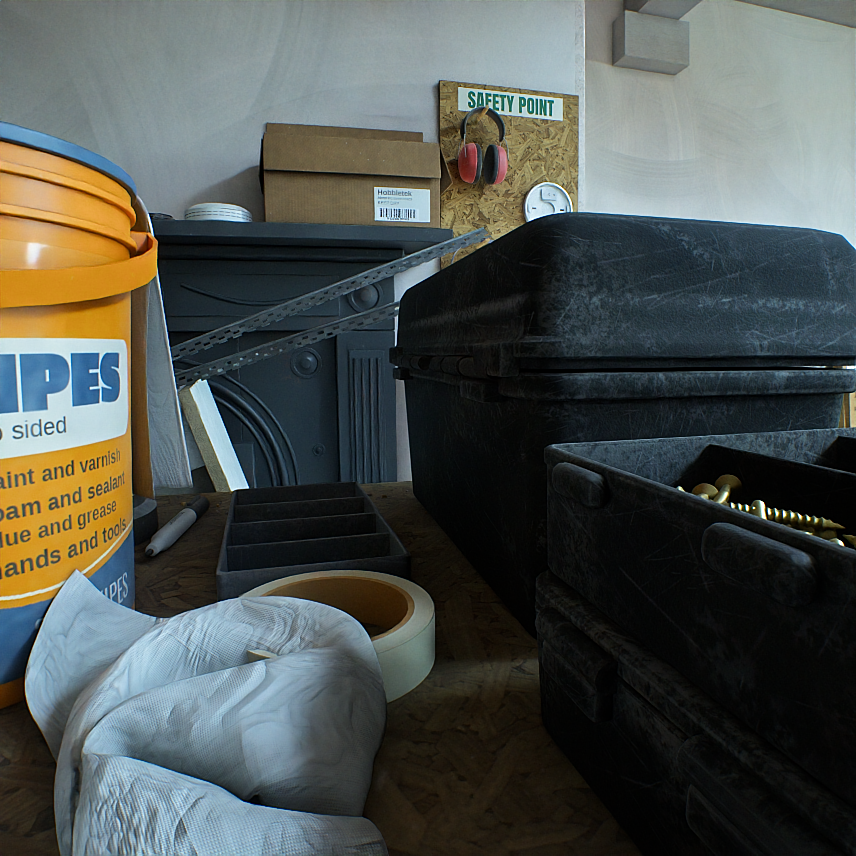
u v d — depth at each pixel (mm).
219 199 1413
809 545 109
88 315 257
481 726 229
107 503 278
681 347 266
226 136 1400
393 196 1335
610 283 258
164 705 183
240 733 174
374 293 1466
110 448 279
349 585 320
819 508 191
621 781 171
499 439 318
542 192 1581
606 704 171
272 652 239
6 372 224
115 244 275
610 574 182
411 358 481
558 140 1587
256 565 374
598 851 168
